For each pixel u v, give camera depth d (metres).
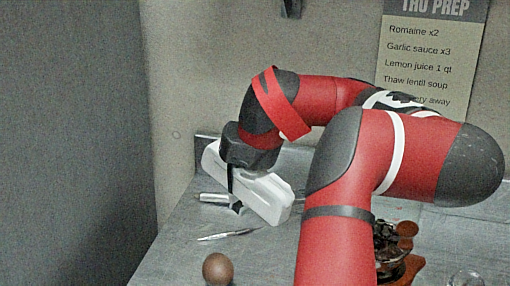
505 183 1.560
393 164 0.977
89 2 1.414
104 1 1.467
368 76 1.554
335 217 0.952
